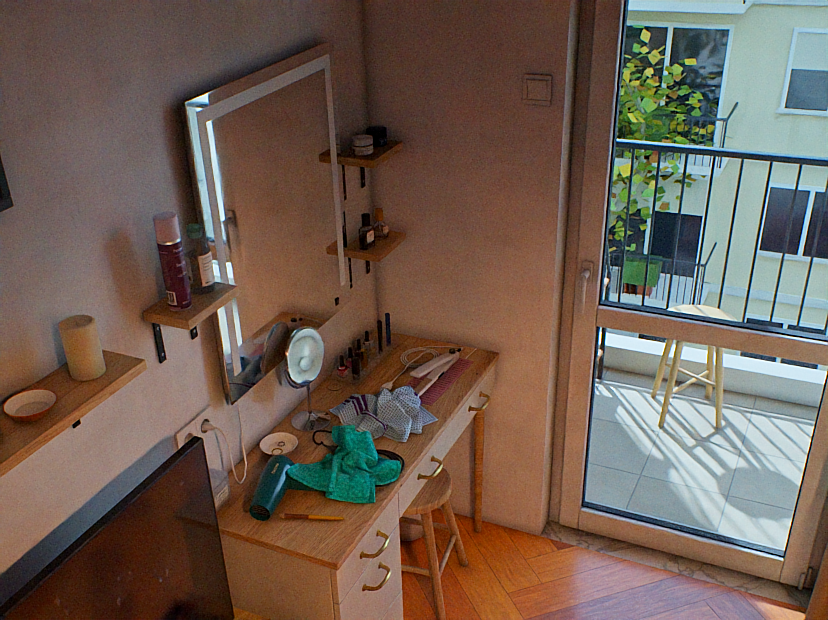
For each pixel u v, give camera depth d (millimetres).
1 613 1639
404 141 2917
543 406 3172
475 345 3175
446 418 2790
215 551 2223
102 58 1875
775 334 2784
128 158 2001
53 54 1761
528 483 3366
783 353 2788
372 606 2566
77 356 1849
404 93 2837
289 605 2451
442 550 3423
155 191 2100
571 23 2540
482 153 2819
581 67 2662
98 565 1841
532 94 2653
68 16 1775
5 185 1691
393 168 2981
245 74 2315
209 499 2154
